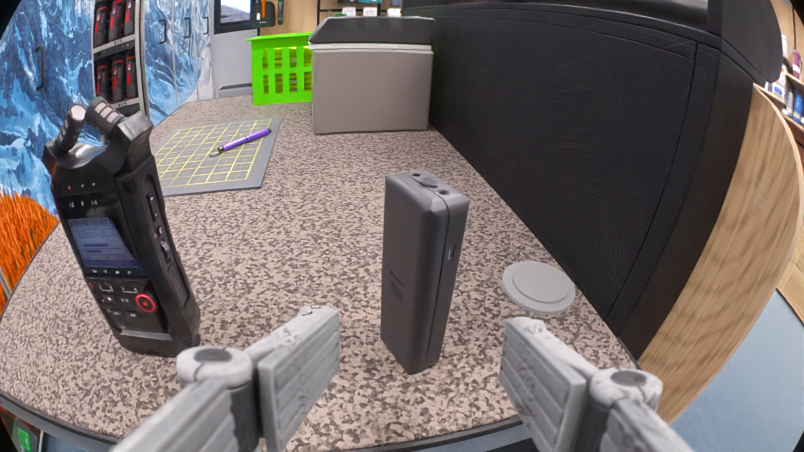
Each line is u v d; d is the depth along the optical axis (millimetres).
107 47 1486
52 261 226
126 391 149
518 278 262
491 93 386
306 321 101
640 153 191
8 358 115
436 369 197
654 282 194
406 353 184
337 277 261
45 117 766
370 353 205
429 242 142
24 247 676
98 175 113
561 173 280
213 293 233
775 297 1474
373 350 207
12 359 117
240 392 61
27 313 163
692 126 146
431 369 197
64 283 208
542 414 75
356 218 331
